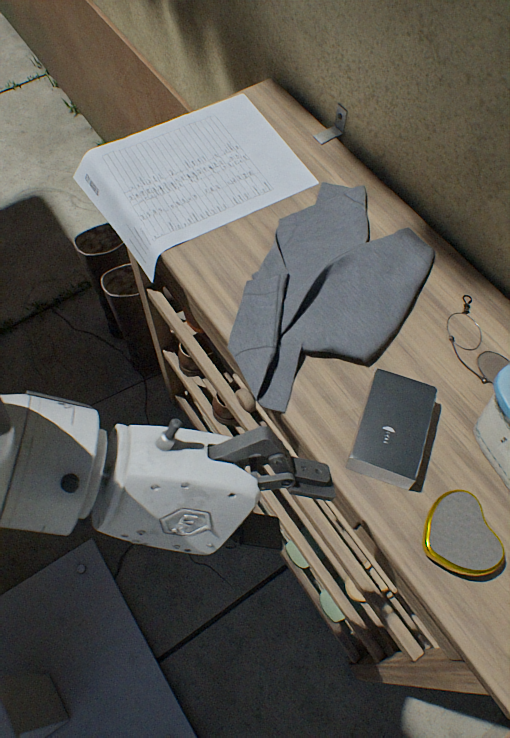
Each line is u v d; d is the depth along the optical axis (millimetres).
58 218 1778
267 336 623
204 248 712
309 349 628
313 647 1217
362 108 751
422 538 531
